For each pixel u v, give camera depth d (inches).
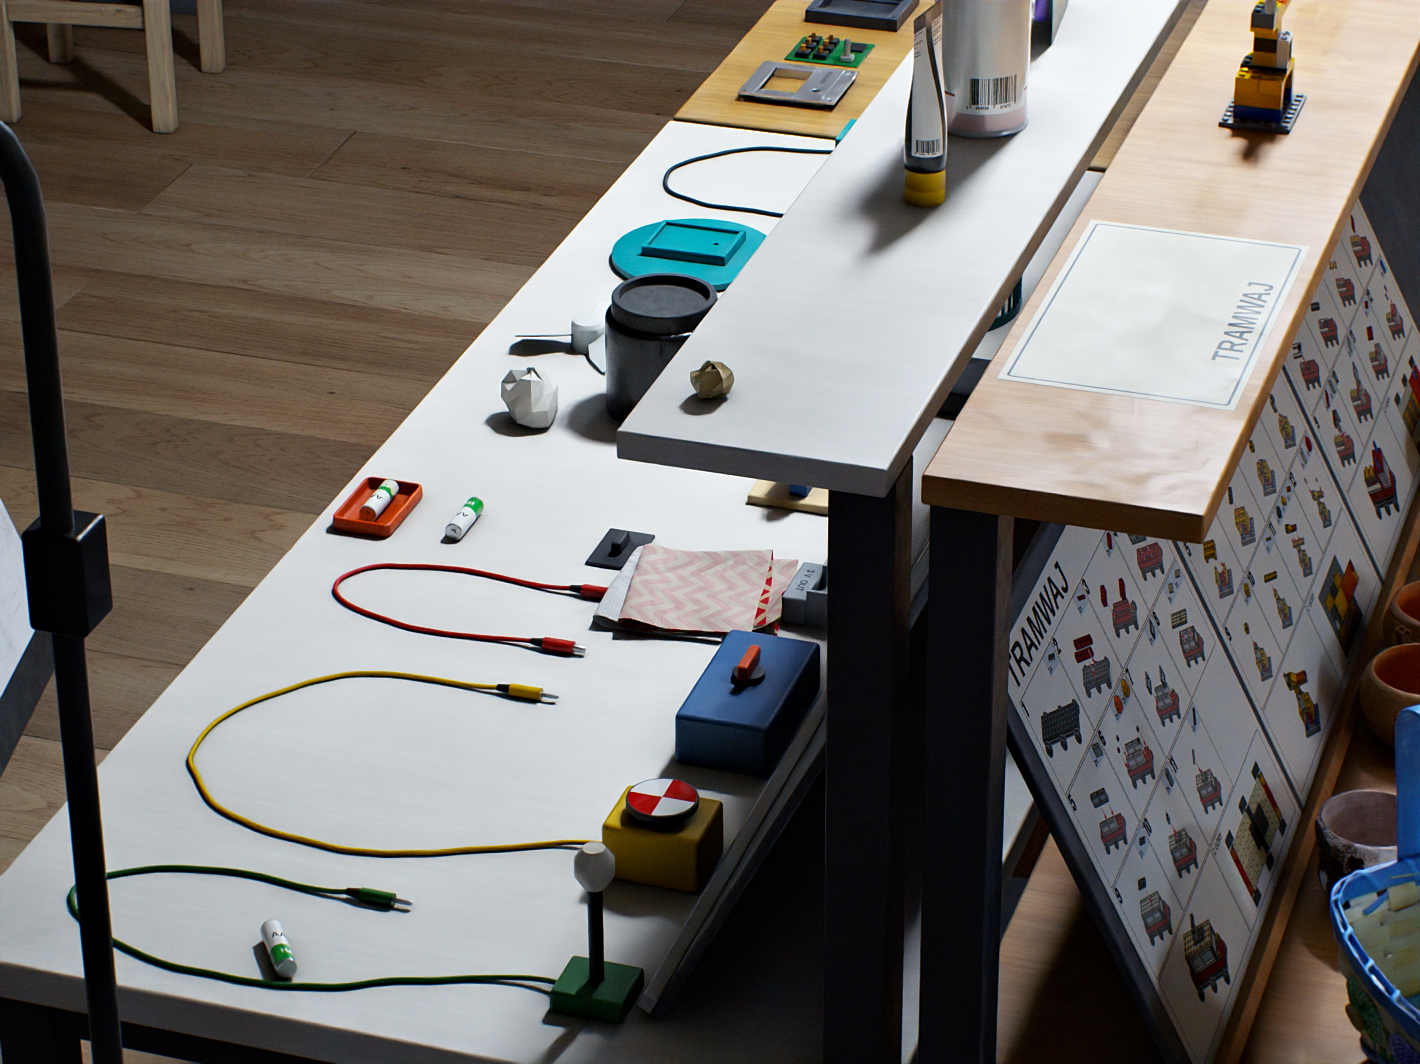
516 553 117.38
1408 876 93.04
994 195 96.85
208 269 208.65
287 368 197.61
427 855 102.47
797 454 84.22
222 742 107.67
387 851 102.40
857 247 94.06
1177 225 95.10
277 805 104.73
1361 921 92.98
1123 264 93.03
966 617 85.44
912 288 91.91
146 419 192.49
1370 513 114.92
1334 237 94.96
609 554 117.02
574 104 229.44
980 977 89.57
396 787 105.51
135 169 221.07
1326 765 104.80
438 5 244.54
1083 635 93.80
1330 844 98.33
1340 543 111.84
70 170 221.01
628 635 112.86
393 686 110.34
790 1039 94.98
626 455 85.51
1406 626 109.00
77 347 200.04
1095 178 142.93
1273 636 104.94
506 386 124.73
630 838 100.51
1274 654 104.60
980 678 86.02
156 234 212.88
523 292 134.30
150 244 211.67
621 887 101.04
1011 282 93.10
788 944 98.65
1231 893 97.07
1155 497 82.31
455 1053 94.66
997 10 98.63
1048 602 92.57
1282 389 111.42
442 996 96.72
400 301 204.78
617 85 232.10
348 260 209.56
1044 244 137.62
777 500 119.75
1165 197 96.66
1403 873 92.98
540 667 111.24
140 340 200.75
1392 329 121.99
